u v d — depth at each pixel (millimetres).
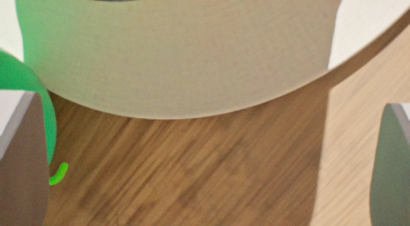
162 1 375
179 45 375
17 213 97
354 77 345
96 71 397
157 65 382
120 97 393
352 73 345
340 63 340
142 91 387
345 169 356
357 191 356
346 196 359
